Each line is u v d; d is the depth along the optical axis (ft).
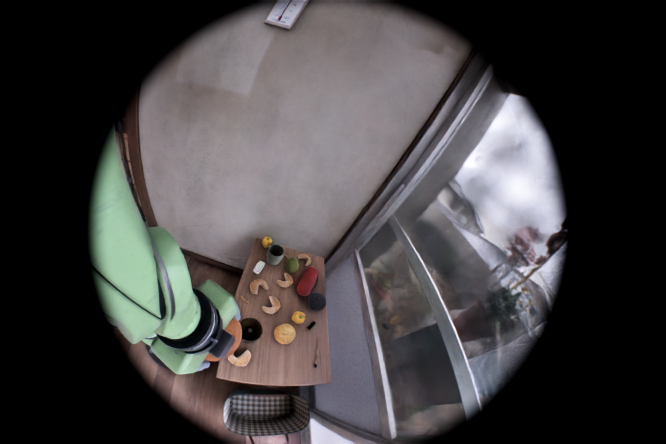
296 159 1.699
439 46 0.704
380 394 0.939
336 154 1.689
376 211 2.194
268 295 1.694
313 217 2.302
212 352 0.319
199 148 1.409
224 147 1.475
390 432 0.573
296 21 0.634
